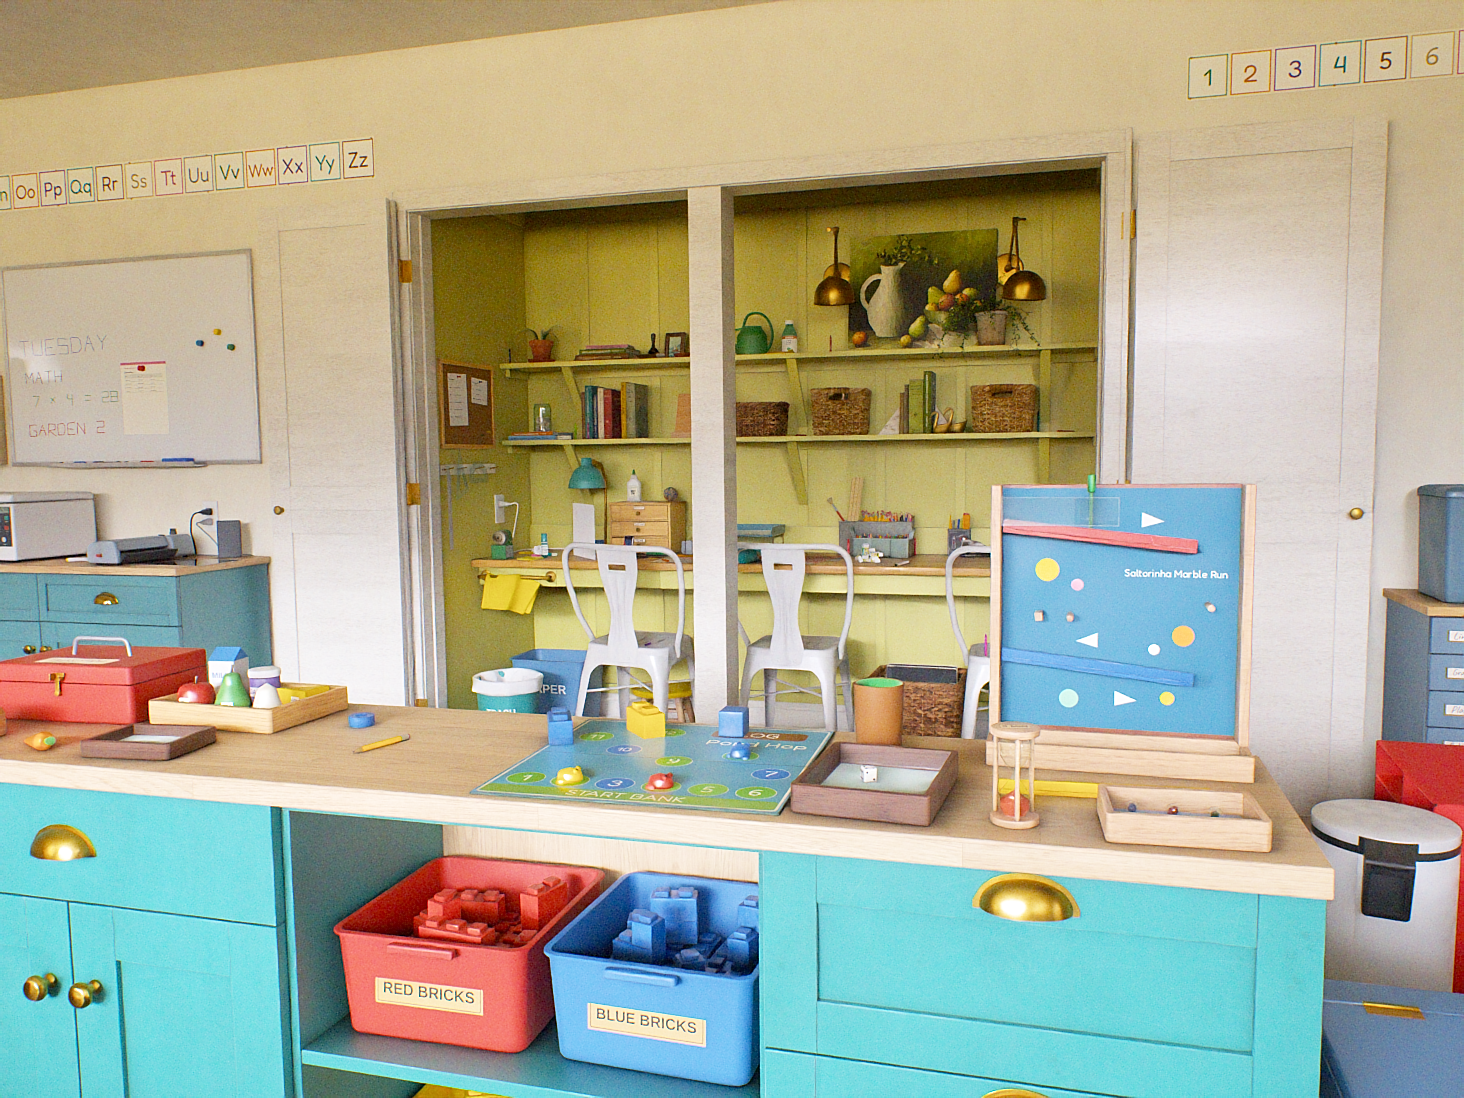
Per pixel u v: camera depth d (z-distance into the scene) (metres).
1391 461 3.199
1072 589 1.393
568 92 3.781
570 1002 1.353
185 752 1.455
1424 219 3.123
